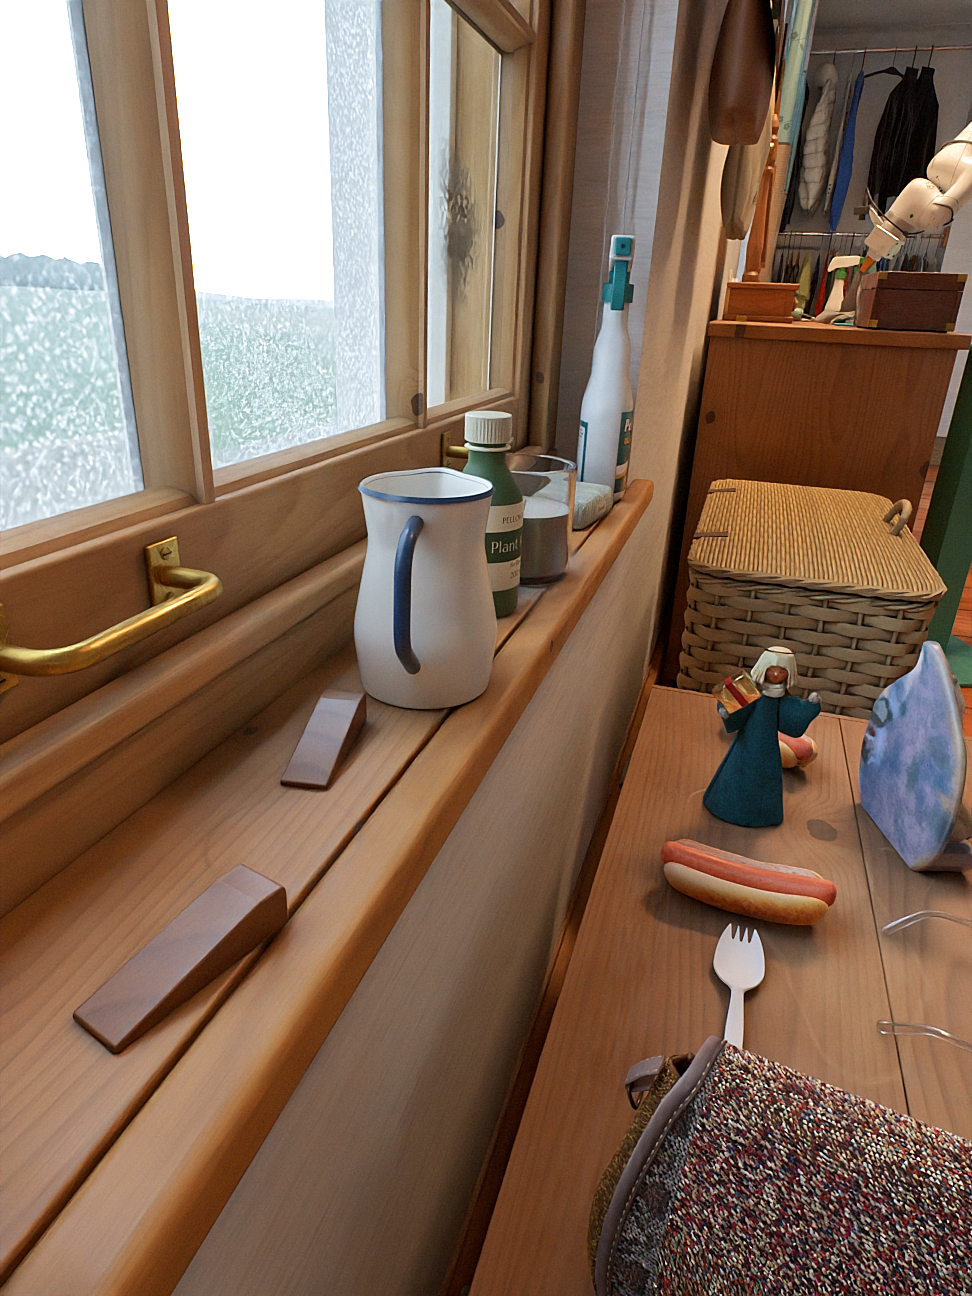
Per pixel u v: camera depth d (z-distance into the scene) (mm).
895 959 585
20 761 279
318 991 264
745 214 1245
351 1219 422
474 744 410
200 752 385
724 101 904
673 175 986
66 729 300
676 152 980
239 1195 295
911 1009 544
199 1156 210
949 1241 272
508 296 836
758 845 703
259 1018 250
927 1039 521
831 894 590
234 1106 224
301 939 281
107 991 250
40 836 297
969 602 2888
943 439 5632
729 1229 298
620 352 869
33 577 298
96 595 329
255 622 406
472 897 568
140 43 318
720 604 1120
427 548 408
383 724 423
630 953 580
